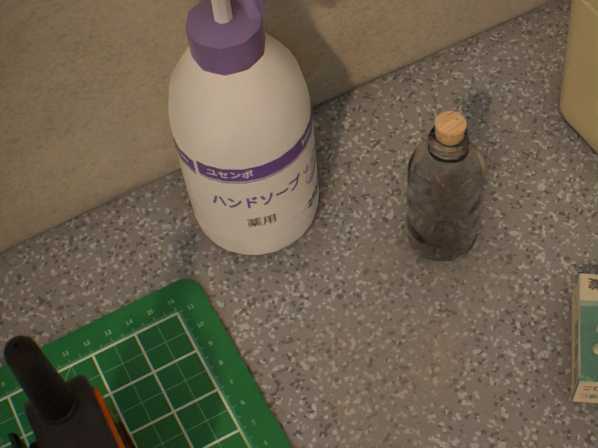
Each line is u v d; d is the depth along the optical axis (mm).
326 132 613
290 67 490
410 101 627
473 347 535
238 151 485
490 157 604
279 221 541
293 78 489
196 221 577
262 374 525
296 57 590
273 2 545
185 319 539
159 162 592
